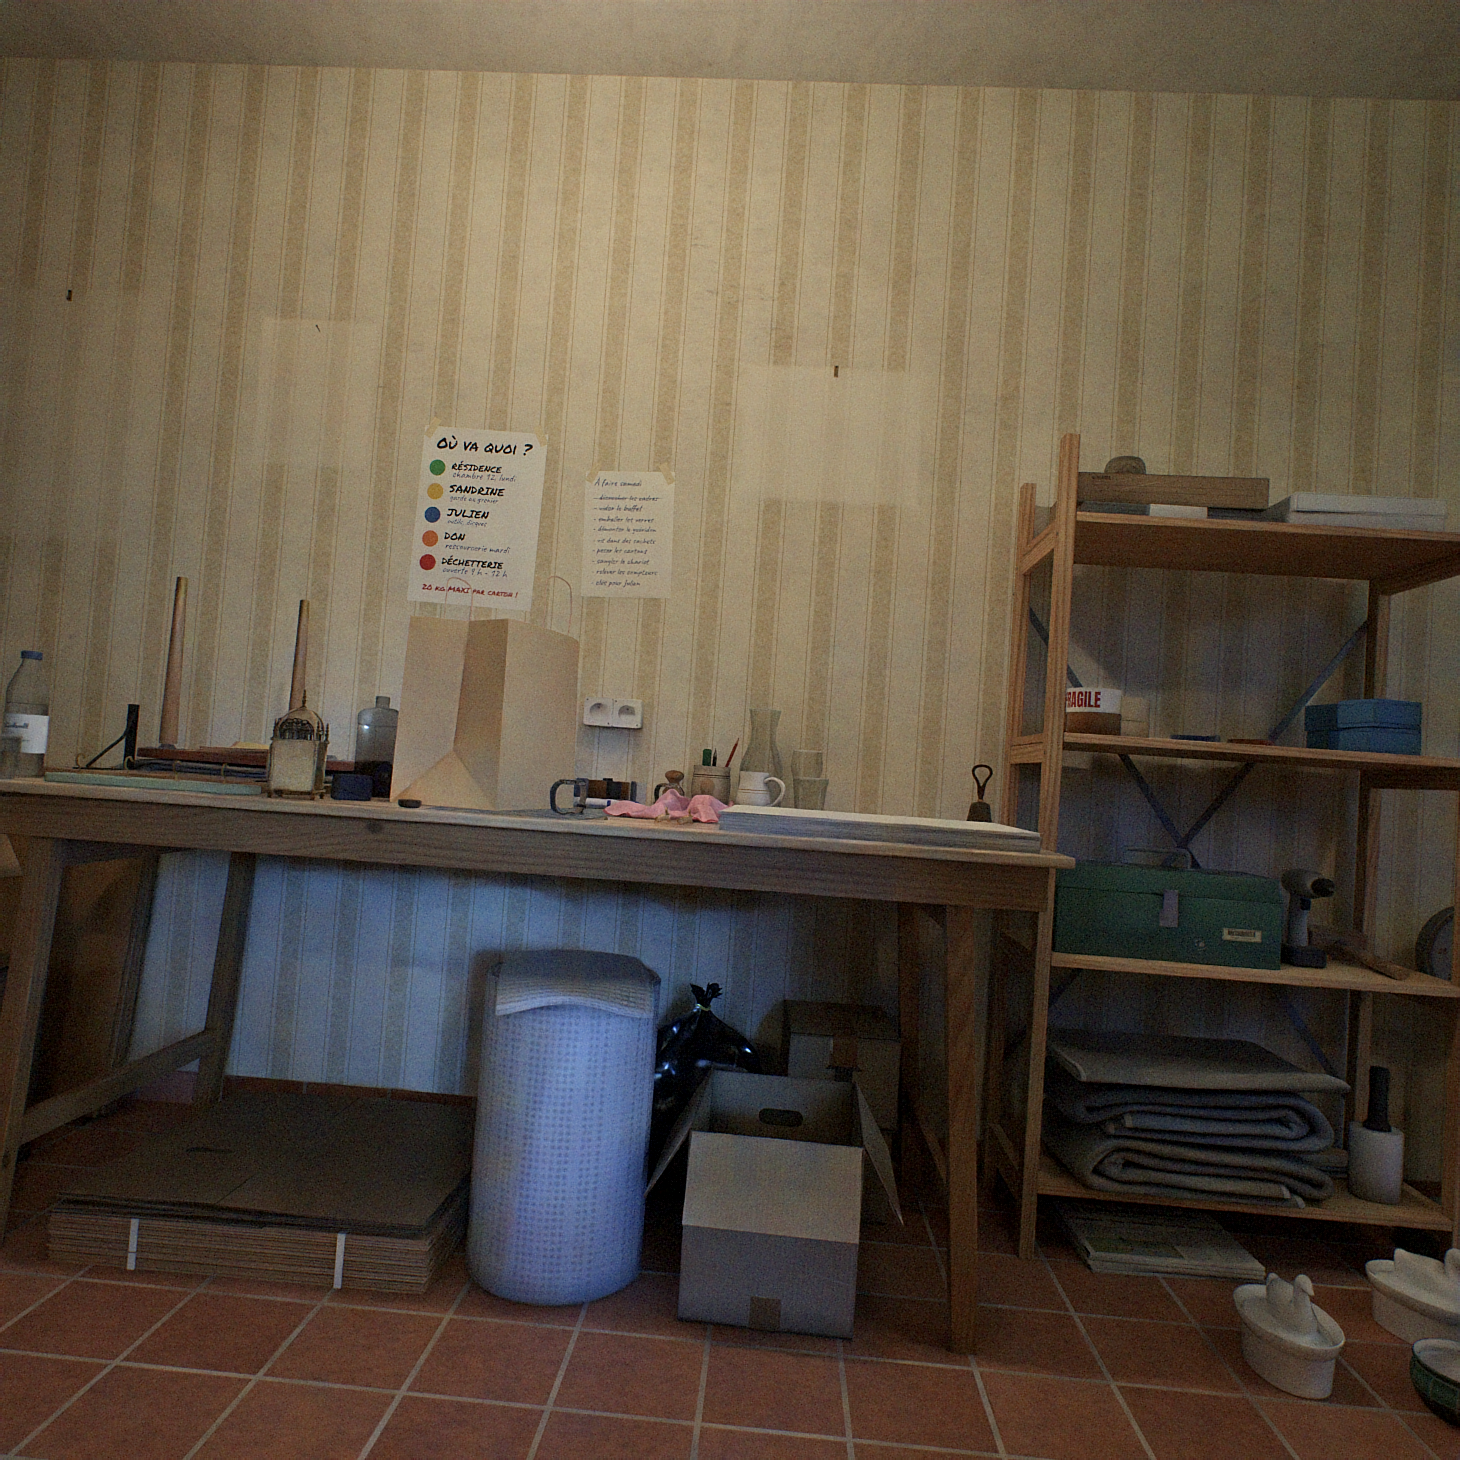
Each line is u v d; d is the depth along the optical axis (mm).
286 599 2491
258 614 2494
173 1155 1866
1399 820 2329
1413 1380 1548
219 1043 2344
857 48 2348
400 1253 1666
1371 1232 2175
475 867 1642
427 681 1789
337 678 2477
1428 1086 2303
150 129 2558
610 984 1684
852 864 1610
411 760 1784
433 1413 1367
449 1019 2429
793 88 2473
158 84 2562
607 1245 1689
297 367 2513
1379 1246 2107
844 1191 1590
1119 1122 1951
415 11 2327
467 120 2514
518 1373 1469
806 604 2422
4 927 2388
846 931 2387
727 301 2461
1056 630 1978
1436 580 2097
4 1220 1716
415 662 1791
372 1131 2033
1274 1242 2091
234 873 2357
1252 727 2355
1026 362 2416
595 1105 1675
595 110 2498
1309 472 2371
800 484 2434
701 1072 2114
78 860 1793
